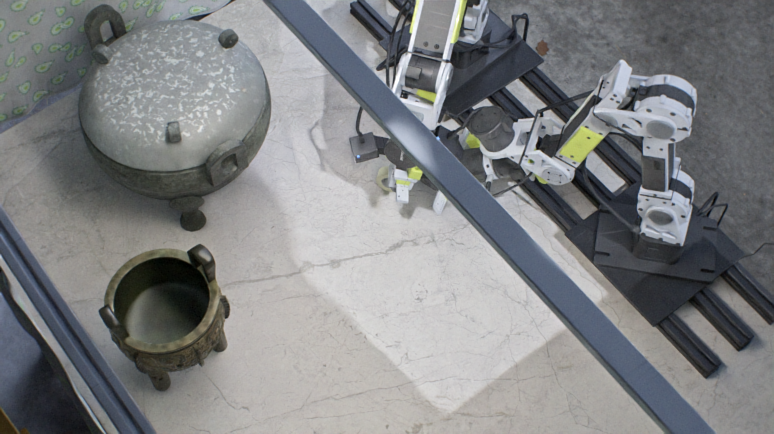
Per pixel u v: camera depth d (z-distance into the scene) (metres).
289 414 1.847
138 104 1.851
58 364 1.261
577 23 3.264
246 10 2.280
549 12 3.284
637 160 3.025
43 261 1.985
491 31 2.124
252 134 1.894
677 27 3.262
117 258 1.990
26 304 1.942
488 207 1.227
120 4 2.089
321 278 1.974
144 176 1.852
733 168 3.016
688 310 1.948
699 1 3.315
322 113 2.152
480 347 1.911
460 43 1.997
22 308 1.264
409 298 1.956
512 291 1.965
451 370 1.889
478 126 1.837
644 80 1.677
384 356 1.901
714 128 3.082
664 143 1.682
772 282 2.842
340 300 1.953
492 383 1.878
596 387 1.875
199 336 1.706
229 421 1.840
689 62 3.197
